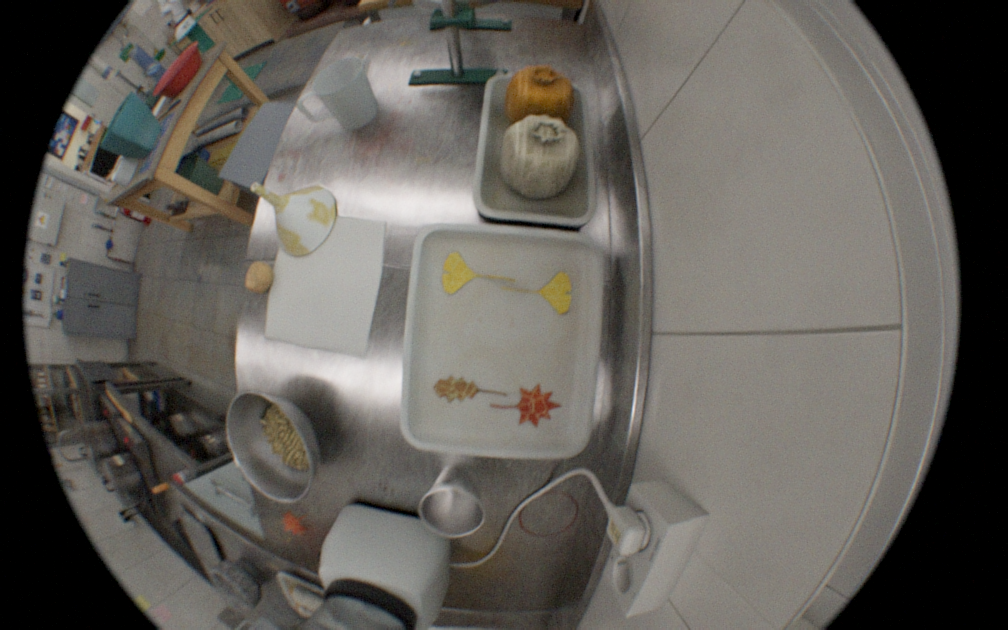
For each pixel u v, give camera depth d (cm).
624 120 32.0
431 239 37.6
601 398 36.8
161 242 127.6
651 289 29.2
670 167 25.1
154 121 43.5
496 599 32.7
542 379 36.7
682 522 13.7
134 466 35.2
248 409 31.4
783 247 11.6
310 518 34.2
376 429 36.2
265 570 31.6
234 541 32.1
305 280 38.3
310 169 40.2
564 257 38.3
